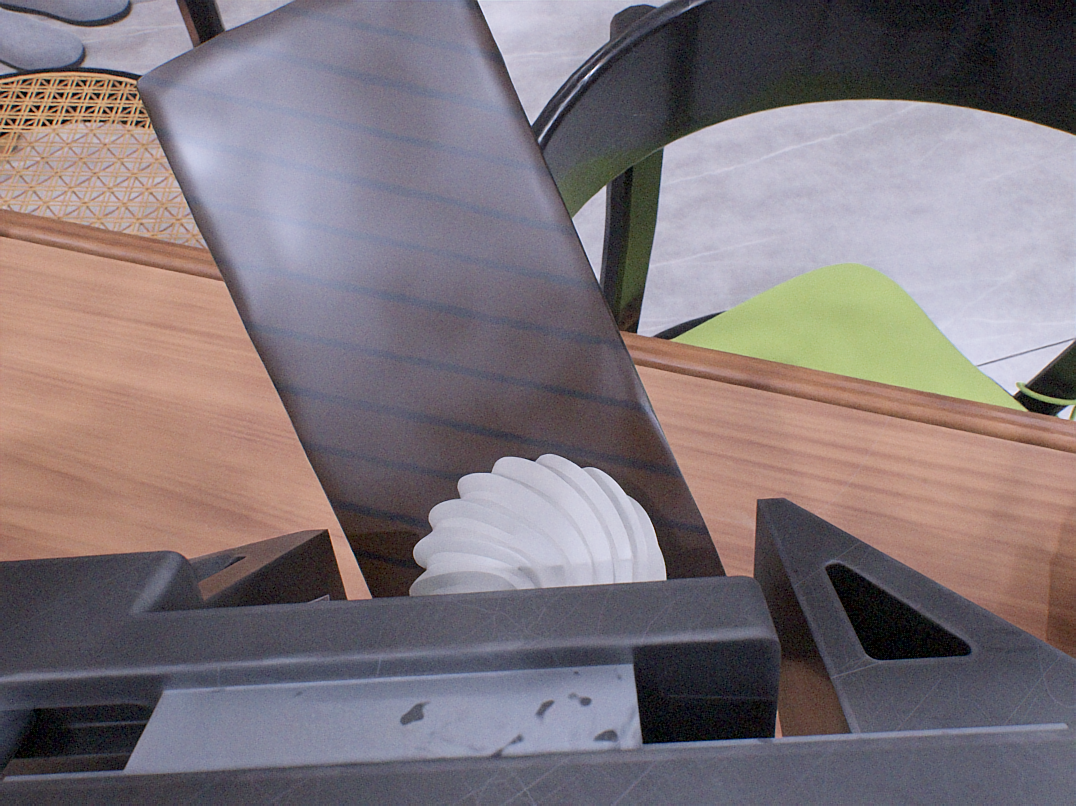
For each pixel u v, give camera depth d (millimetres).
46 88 827
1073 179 1379
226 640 70
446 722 64
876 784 53
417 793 56
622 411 123
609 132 428
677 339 657
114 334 329
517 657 67
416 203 121
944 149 1410
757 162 1394
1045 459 304
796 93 498
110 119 806
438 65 119
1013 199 1357
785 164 1392
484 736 62
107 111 814
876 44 478
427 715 64
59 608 76
